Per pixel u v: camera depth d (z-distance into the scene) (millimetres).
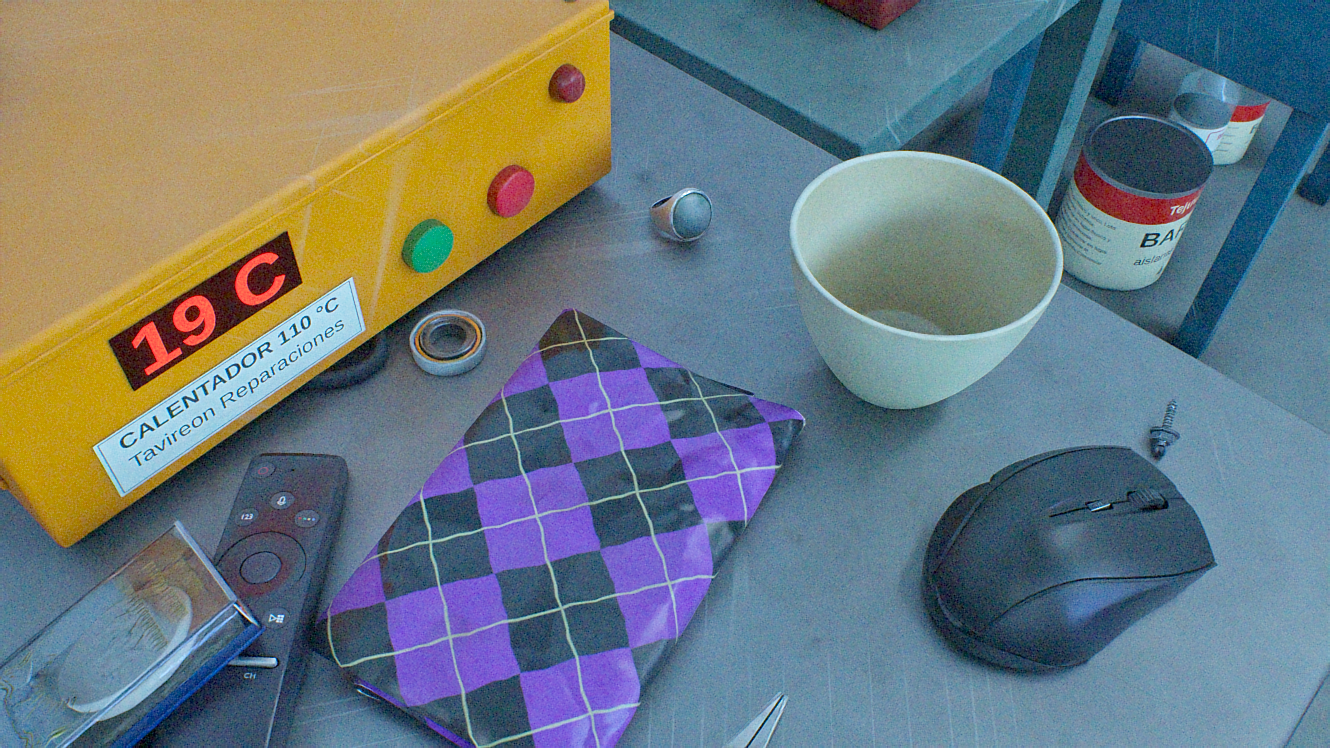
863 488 458
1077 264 1751
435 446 467
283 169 418
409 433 471
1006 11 803
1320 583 435
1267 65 1344
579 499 428
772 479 450
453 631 394
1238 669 412
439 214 480
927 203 488
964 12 801
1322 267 1792
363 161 431
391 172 445
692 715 398
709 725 396
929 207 489
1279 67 1336
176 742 366
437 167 463
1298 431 479
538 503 427
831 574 434
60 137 427
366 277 467
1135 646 417
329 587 427
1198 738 396
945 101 770
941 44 778
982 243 484
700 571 415
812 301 435
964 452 469
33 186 410
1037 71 1016
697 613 423
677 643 415
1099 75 2085
